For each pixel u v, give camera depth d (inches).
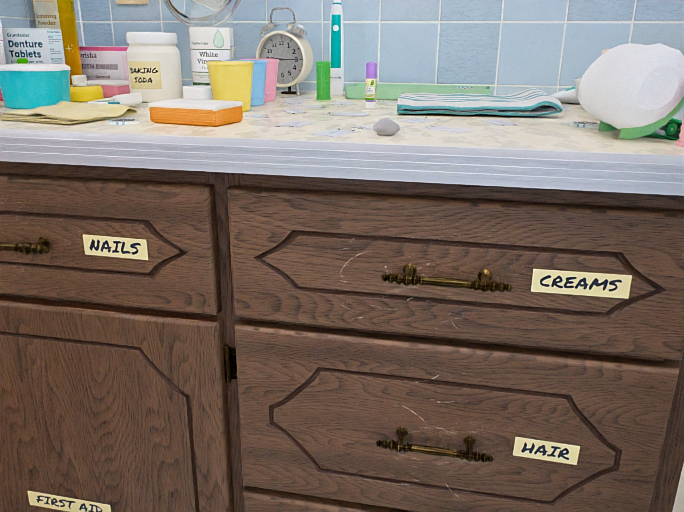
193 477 30.98
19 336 30.37
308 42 44.38
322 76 40.73
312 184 25.51
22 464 33.13
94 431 31.30
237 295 27.01
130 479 31.85
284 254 25.90
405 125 28.65
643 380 24.43
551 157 21.88
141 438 30.80
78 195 27.04
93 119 28.88
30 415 31.85
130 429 30.76
